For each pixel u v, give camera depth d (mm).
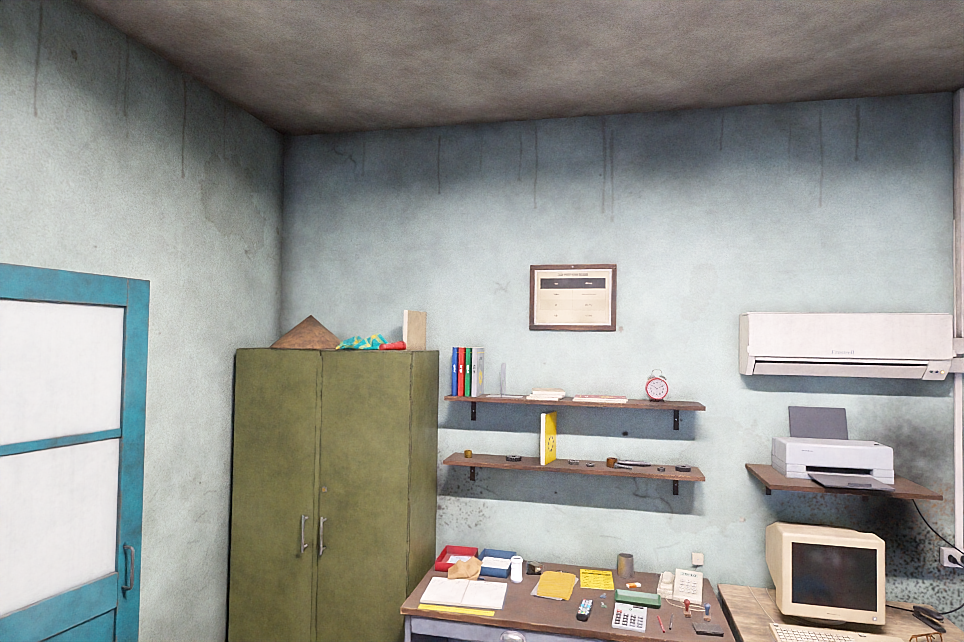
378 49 2306
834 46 2225
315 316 3243
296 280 3275
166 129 2428
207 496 2702
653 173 2868
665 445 2816
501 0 1961
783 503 2695
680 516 2791
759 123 2769
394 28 2148
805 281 2704
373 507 2654
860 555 2222
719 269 2787
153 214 2364
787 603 2273
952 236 2579
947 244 2583
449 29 2149
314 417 2732
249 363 2816
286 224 3300
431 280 3101
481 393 2948
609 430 2876
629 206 2888
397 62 2411
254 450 2795
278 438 2770
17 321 1712
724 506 2750
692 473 2632
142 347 2082
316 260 3252
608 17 2052
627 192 2893
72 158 2004
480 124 3069
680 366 2812
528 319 2981
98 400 1946
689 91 2641
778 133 2749
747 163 2775
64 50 1970
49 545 1801
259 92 2729
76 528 1879
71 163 2000
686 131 2840
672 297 2830
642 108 2840
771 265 2738
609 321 2882
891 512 2598
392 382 2653
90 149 2073
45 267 1911
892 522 2596
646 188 2873
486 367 3021
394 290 3145
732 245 2778
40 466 1775
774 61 2350
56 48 1942
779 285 2727
